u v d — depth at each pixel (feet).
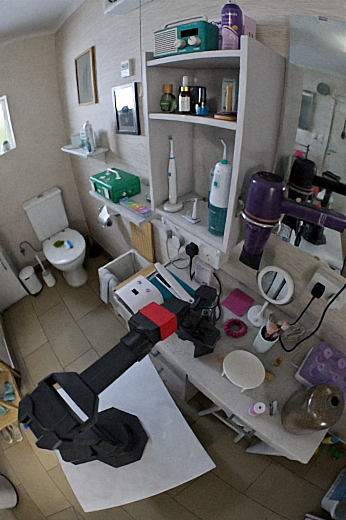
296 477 2.541
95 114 3.419
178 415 1.941
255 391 1.961
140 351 1.125
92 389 0.901
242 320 2.594
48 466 2.685
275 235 2.214
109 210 4.237
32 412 0.713
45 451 2.944
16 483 2.055
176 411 1.973
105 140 3.675
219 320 2.606
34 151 4.654
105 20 1.646
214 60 1.068
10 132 3.978
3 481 1.830
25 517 1.364
